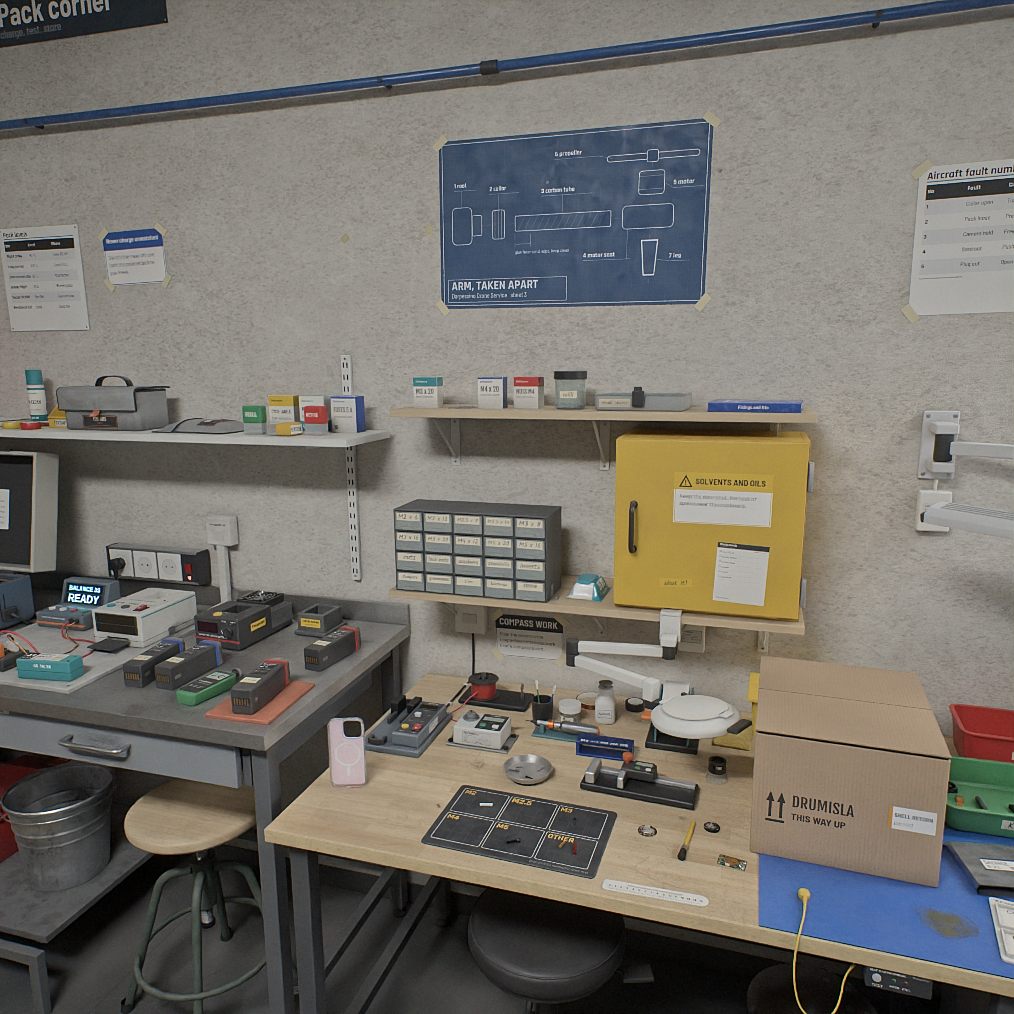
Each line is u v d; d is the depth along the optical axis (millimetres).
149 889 2502
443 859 1412
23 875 2268
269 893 1706
